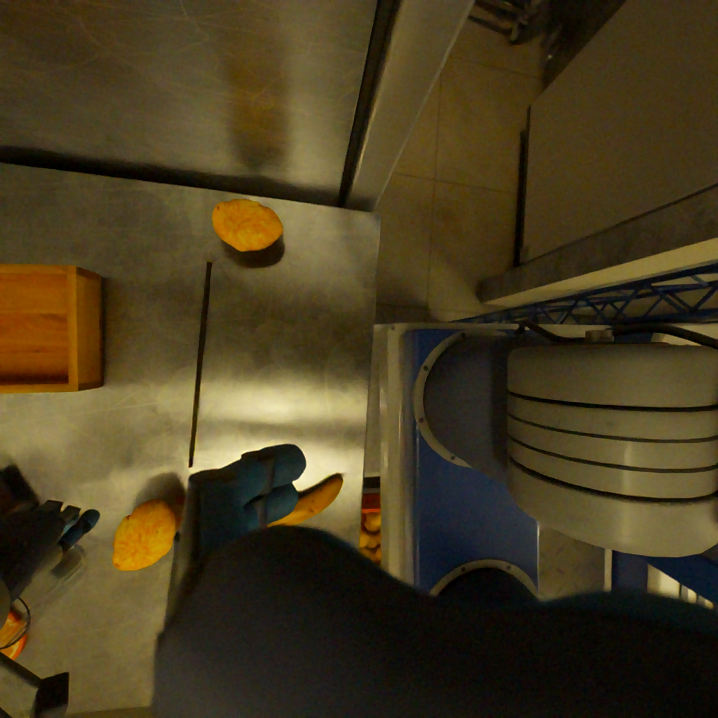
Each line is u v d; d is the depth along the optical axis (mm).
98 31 234
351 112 303
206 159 395
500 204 1504
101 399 421
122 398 426
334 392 476
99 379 410
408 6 208
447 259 1460
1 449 401
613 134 958
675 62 792
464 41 1464
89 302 392
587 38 1217
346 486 480
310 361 469
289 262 462
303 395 468
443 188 1453
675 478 158
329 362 474
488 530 366
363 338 482
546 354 189
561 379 181
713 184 706
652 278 417
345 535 481
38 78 280
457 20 215
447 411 307
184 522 66
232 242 397
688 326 388
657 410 160
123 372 426
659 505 158
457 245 1468
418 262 1436
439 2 205
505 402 264
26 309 395
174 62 259
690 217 668
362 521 1237
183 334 438
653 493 159
